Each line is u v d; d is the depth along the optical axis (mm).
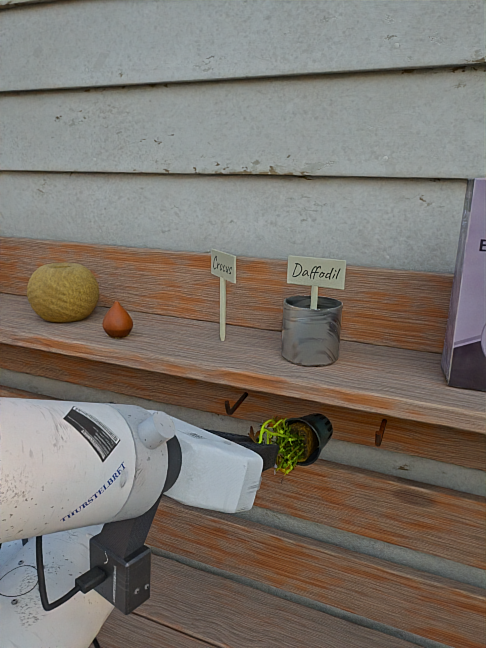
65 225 755
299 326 506
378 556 694
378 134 556
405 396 450
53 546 407
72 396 849
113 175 709
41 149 737
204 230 668
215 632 692
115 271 704
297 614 723
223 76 601
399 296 561
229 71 597
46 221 768
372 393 455
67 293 621
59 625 361
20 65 713
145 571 348
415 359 543
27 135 743
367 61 537
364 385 472
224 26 592
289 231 624
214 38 598
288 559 706
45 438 253
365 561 662
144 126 666
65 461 258
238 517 772
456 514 593
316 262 511
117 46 650
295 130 590
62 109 711
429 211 559
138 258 683
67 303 624
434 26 509
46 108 721
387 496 622
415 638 704
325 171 584
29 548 408
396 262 580
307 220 613
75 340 583
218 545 751
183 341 587
